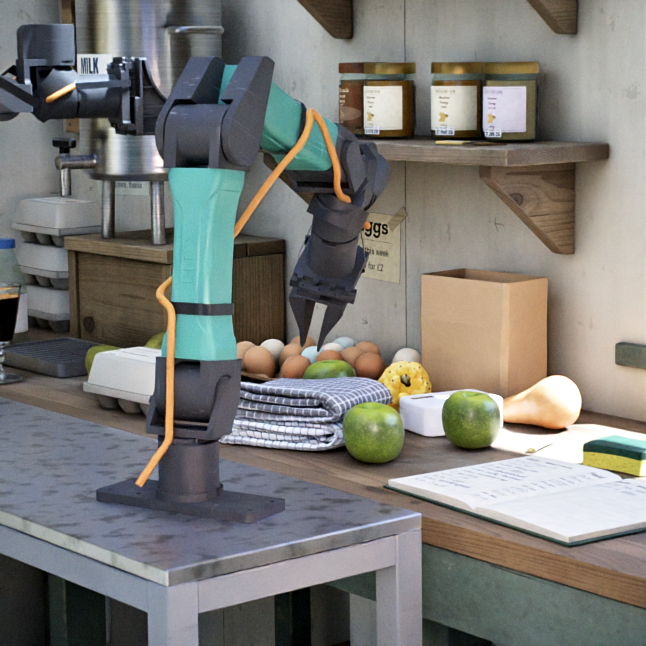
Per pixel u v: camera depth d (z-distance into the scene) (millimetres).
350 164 2097
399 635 1860
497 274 2551
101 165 2890
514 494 1995
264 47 2974
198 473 1874
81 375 2808
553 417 2346
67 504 1916
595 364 2485
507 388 2449
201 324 1875
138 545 1754
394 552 1846
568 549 1817
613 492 1995
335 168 2066
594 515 1905
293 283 2197
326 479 2120
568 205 2472
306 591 2936
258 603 3143
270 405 2281
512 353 2447
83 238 3023
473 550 1894
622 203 2419
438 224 2697
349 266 2195
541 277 2493
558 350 2536
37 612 3556
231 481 2007
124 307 2962
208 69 1922
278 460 2220
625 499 1966
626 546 1827
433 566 1951
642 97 2376
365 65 2585
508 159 2309
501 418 2383
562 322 2524
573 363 2516
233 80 1891
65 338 3035
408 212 2745
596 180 2450
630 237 2415
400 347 2790
